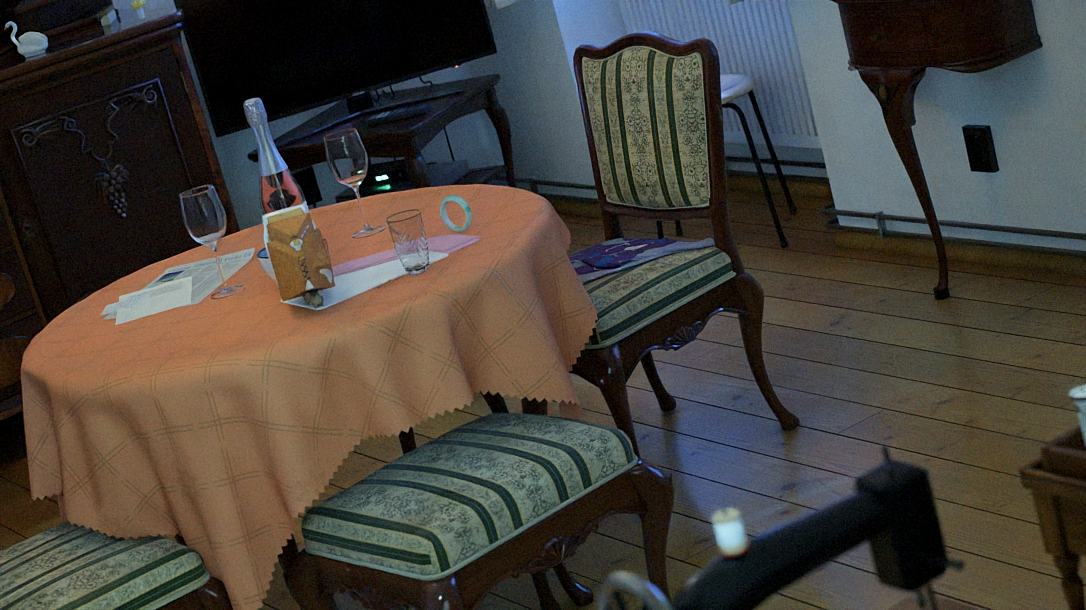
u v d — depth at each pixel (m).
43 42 6.239
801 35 6.102
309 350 3.847
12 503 6.035
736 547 1.992
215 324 4.139
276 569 5.061
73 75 6.277
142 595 3.923
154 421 3.913
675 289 4.801
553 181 7.406
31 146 6.228
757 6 6.540
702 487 4.857
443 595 3.723
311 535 3.990
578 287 4.257
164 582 3.945
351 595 3.951
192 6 6.763
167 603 3.950
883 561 2.102
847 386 5.214
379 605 3.886
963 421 4.832
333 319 3.957
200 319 4.203
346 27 6.878
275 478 3.896
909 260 5.995
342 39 6.883
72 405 4.012
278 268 4.036
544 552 3.868
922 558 2.089
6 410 6.213
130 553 4.012
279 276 4.043
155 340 4.142
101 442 3.996
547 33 7.163
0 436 6.681
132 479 4.026
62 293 6.329
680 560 4.524
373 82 6.933
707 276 4.863
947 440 4.755
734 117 6.830
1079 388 2.576
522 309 4.033
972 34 5.306
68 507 4.095
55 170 6.277
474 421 4.216
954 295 5.630
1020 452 4.597
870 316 5.644
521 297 4.040
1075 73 5.316
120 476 4.017
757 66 6.646
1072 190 5.466
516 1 7.246
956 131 5.729
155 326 4.241
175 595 3.955
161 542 4.044
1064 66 5.337
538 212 4.289
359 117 6.954
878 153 6.018
